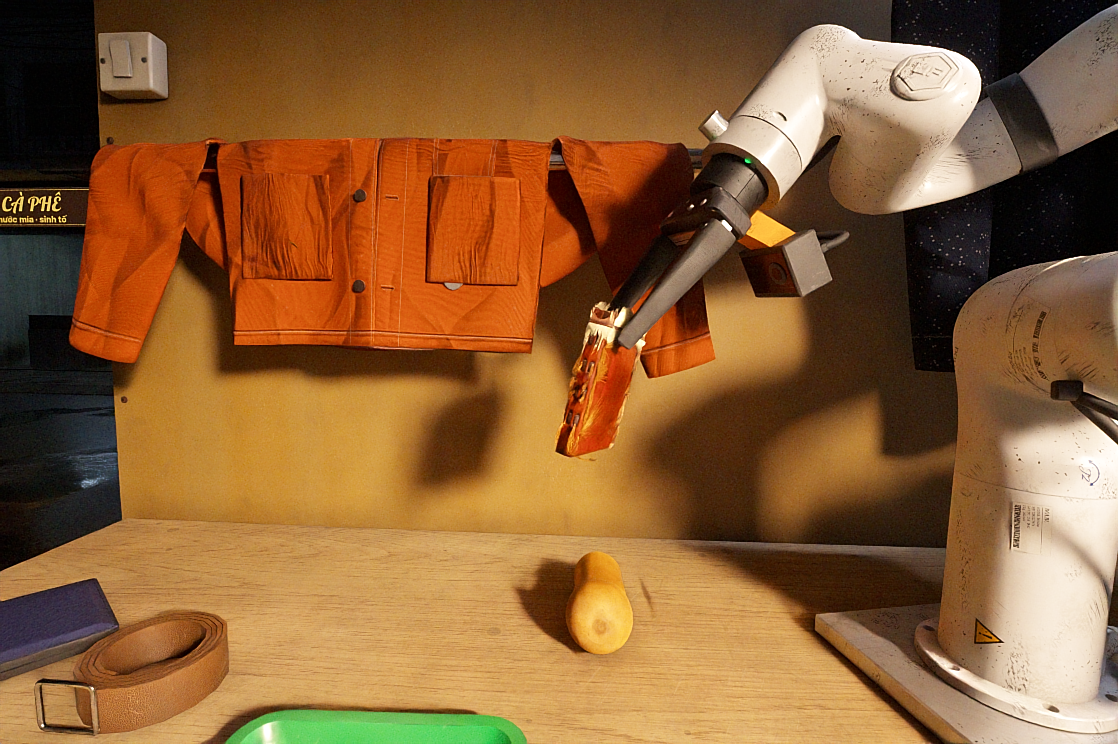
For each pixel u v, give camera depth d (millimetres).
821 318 655
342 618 480
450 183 536
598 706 373
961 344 392
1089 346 280
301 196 545
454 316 557
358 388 693
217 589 527
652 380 673
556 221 575
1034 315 318
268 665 411
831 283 650
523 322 551
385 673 405
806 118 383
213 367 701
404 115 657
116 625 434
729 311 660
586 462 687
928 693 366
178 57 665
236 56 661
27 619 430
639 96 641
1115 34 340
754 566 603
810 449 671
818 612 504
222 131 671
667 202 529
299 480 709
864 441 666
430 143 538
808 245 404
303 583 544
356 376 692
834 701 381
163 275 567
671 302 375
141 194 557
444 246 543
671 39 633
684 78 637
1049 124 387
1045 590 341
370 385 692
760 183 395
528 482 693
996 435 360
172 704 353
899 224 640
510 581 558
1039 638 344
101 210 555
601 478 688
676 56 635
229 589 528
